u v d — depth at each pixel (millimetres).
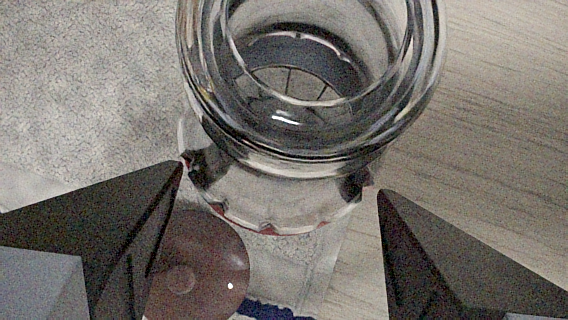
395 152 214
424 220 100
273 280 204
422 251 85
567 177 216
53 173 204
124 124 207
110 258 65
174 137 207
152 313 192
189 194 205
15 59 208
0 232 67
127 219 78
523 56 221
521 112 218
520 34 221
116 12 211
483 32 221
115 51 210
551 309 70
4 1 210
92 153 206
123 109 208
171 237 192
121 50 210
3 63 208
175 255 189
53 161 205
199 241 191
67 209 78
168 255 190
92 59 209
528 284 77
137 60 210
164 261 189
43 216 74
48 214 75
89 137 206
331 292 208
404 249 93
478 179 215
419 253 85
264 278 203
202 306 189
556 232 214
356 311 208
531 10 223
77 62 209
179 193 205
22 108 206
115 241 70
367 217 211
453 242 90
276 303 203
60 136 206
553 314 68
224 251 193
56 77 208
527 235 213
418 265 84
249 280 197
